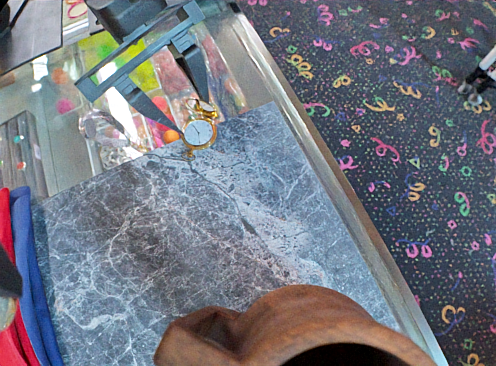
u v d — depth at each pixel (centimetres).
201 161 33.0
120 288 28.6
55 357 25.0
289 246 29.7
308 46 160.1
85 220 30.9
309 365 25.2
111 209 31.3
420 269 120.4
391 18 168.1
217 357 11.6
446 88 150.7
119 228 30.6
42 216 31.1
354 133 141.8
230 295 28.3
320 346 25.8
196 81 29.6
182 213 31.0
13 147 47.6
